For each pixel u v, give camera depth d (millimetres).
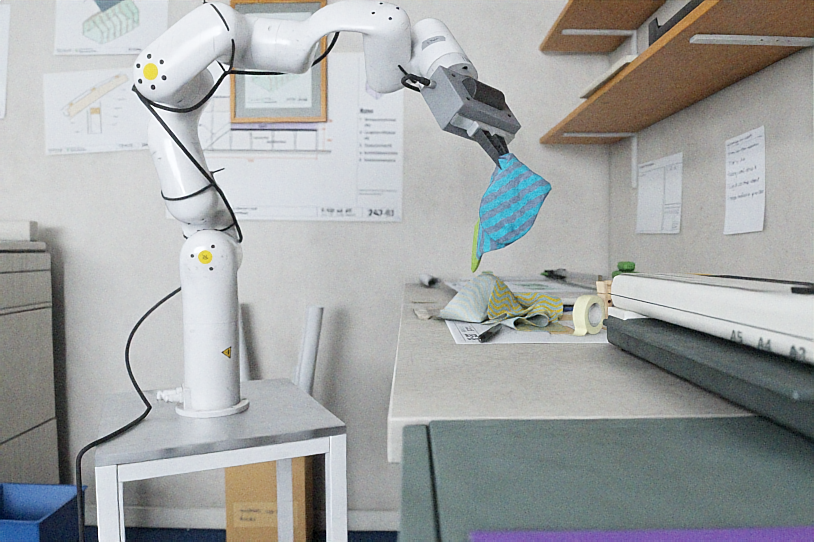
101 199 2083
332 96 2064
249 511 1820
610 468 324
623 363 621
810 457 333
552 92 2060
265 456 883
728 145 1275
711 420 411
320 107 2054
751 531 242
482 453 351
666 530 245
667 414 429
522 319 885
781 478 304
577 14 1678
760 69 1140
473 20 2053
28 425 1858
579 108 1535
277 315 2093
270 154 2071
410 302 1333
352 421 2105
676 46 1019
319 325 1879
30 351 1875
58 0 2057
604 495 288
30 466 1862
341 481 935
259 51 925
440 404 462
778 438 369
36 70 2068
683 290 528
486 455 347
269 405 1048
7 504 1600
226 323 994
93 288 2094
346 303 2090
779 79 1088
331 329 2094
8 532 1383
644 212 1746
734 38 955
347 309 2091
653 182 1683
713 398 472
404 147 2070
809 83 1002
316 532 2093
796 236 1046
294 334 2095
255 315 2094
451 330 877
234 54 910
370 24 853
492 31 2054
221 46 872
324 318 2093
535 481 307
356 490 2113
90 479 2119
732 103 1257
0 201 2085
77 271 2092
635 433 385
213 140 2071
